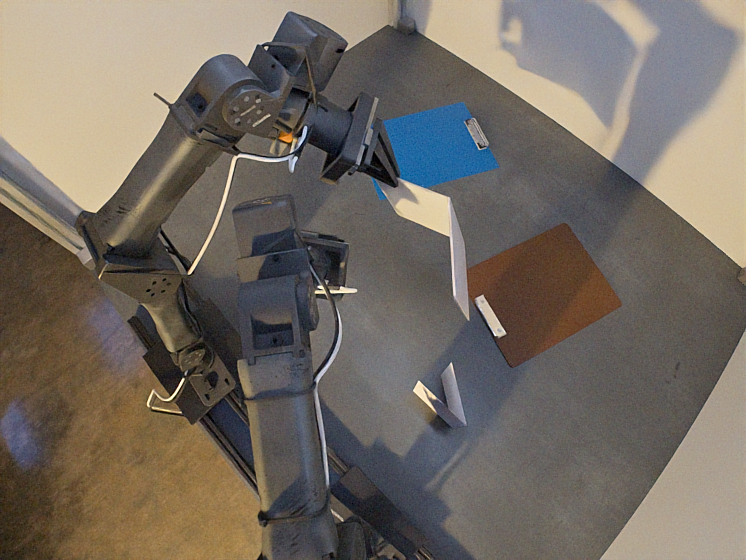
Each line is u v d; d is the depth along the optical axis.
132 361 1.715
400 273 0.928
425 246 0.952
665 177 0.934
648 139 0.904
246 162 1.058
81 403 1.644
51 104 0.699
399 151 1.054
